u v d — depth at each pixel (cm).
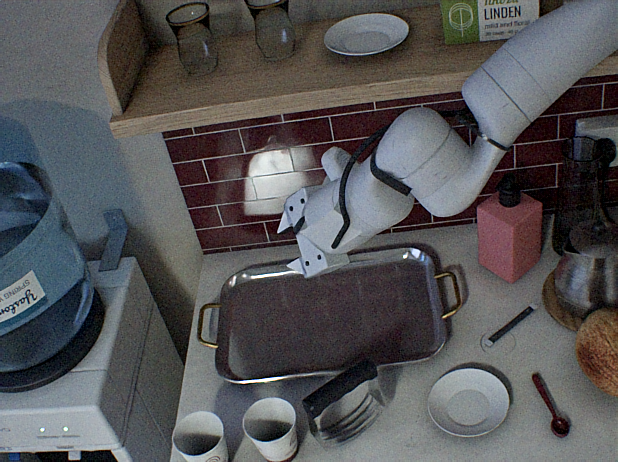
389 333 120.5
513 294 122.1
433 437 105.1
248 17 112.0
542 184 130.1
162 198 135.1
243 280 134.6
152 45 115.2
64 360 115.2
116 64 99.9
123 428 117.9
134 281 131.4
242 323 127.6
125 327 124.6
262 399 105.1
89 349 117.9
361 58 100.9
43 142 127.5
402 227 137.3
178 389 147.9
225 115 99.3
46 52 116.0
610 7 61.2
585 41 62.9
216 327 128.4
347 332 122.2
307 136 124.9
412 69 96.6
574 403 104.5
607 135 118.7
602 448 98.2
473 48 98.2
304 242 86.9
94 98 121.6
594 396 104.7
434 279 125.1
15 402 112.3
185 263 145.5
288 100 97.6
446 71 94.9
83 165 130.6
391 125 70.1
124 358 122.4
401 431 106.8
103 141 127.2
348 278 131.2
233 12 111.5
